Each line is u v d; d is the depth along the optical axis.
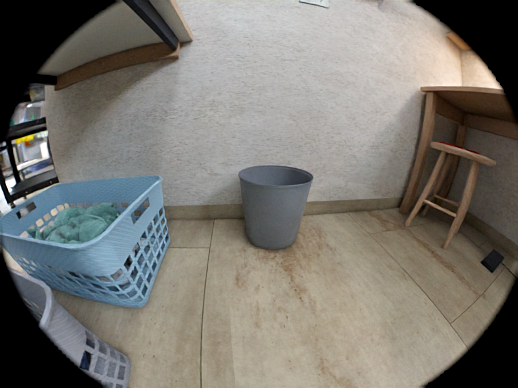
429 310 0.290
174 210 0.700
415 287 0.377
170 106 0.508
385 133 0.657
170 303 0.352
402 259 0.499
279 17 0.384
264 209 0.489
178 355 0.228
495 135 0.432
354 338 0.272
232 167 0.651
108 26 0.178
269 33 0.420
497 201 0.476
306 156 0.668
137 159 0.576
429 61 0.473
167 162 0.603
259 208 0.494
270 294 0.407
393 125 0.641
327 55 0.478
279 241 0.555
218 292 0.404
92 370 0.082
